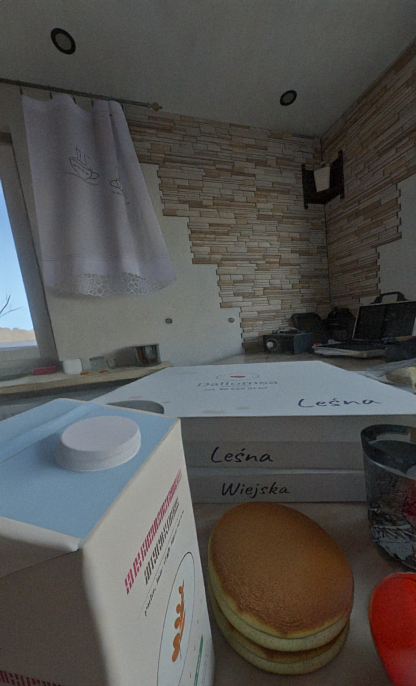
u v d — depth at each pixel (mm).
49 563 54
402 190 1078
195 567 119
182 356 1341
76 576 53
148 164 1203
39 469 74
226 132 1287
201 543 214
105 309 1209
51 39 865
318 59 1001
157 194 1228
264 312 1446
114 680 58
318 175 1363
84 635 56
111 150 1032
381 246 1207
